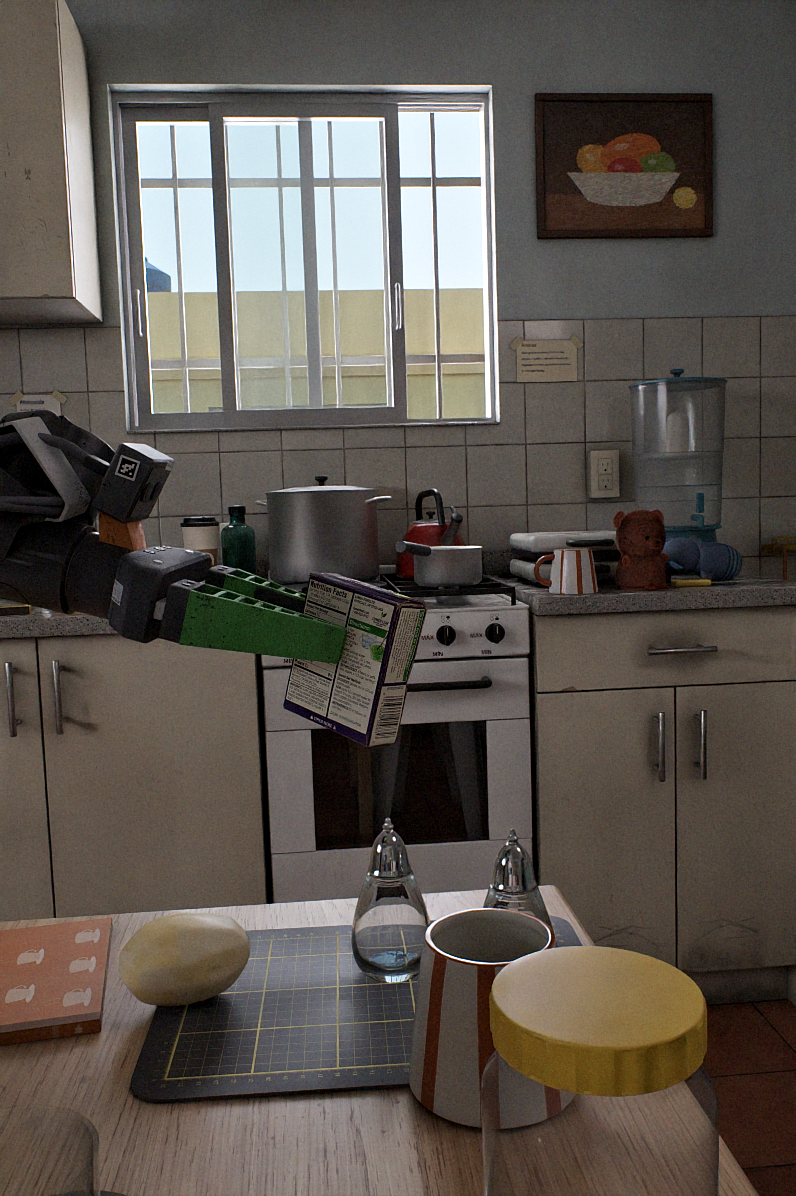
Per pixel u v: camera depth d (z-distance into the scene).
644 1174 0.494
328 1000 0.670
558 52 2.410
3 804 1.881
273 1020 0.647
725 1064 1.888
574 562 1.946
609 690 1.968
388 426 2.444
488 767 1.968
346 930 0.779
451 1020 0.537
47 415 0.607
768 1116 1.728
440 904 0.830
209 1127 0.542
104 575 0.589
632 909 2.013
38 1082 0.590
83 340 2.369
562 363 2.473
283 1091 0.568
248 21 2.340
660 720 1.937
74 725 1.879
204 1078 0.584
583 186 2.437
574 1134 0.526
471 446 2.475
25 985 0.692
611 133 2.431
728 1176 0.490
